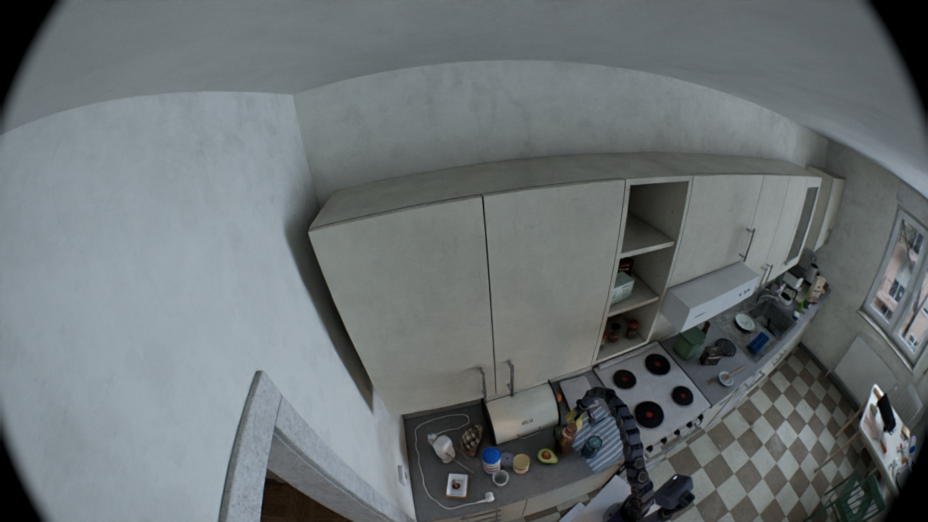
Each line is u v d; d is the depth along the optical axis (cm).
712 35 23.0
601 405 142.3
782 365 197.1
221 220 35.7
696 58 40.5
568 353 97.5
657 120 94.2
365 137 80.7
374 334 75.7
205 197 31.7
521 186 66.2
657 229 91.6
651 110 91.7
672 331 171.9
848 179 109.8
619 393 146.0
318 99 71.3
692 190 73.5
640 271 105.9
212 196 33.5
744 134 104.1
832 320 153.2
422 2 23.5
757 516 93.5
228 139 37.6
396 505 85.1
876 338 81.5
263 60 28.3
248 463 26.6
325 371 67.1
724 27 18.4
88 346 10.1
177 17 8.4
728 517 107.6
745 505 107.6
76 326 9.0
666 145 100.7
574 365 102.4
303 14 18.9
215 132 33.5
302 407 49.9
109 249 14.1
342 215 63.3
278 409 39.2
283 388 45.1
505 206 64.9
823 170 121.4
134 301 17.2
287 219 62.0
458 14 29.4
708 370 141.9
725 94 90.7
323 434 54.7
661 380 146.1
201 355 26.6
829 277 158.1
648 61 58.4
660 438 117.5
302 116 72.6
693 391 133.2
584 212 69.8
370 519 68.1
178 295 24.5
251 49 22.4
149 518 8.9
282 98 61.1
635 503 73.2
